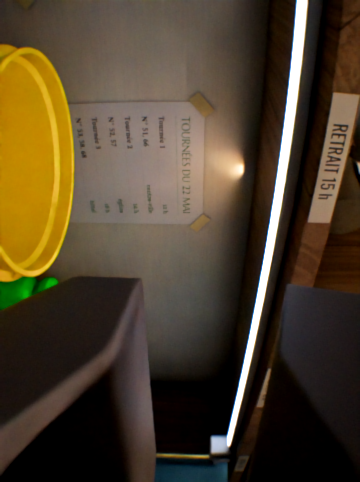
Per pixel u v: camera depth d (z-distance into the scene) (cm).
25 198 35.3
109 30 42.6
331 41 20.6
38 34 42.8
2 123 33.7
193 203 58.3
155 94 47.8
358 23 18.8
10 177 35.6
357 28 19.0
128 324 5.5
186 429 82.7
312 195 26.5
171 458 196.1
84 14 41.3
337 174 25.2
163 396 89.5
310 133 26.2
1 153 35.2
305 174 27.7
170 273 68.2
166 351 84.1
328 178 25.5
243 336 63.3
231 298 71.8
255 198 53.8
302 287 6.2
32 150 35.1
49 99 32.3
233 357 78.9
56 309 5.3
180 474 188.6
